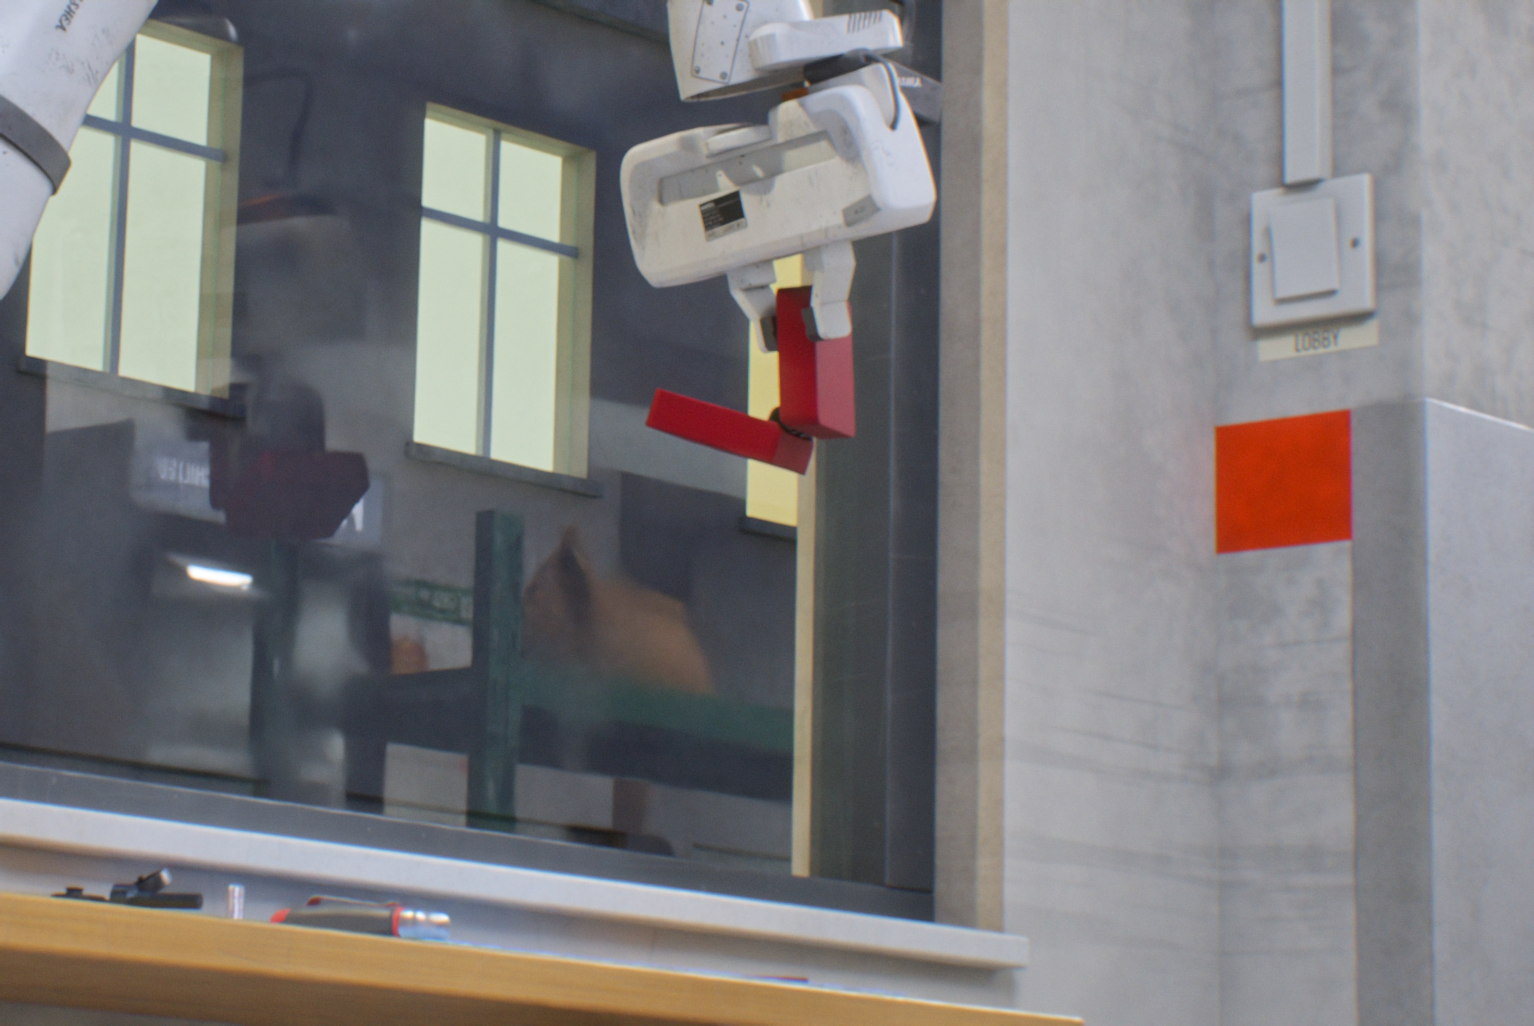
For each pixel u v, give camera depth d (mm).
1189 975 2690
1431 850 2618
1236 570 2757
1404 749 2644
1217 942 2715
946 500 2661
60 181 1919
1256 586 2744
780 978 2104
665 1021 1998
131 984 1894
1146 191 2770
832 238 2244
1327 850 2672
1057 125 2715
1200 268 2800
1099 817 2649
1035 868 2600
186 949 1788
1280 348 2763
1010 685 2607
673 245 2342
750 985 2021
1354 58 2765
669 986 1983
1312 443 2733
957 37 2722
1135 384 2734
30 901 1735
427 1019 2049
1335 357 2734
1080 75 2738
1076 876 2626
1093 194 2731
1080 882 2628
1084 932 2624
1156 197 2777
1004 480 2632
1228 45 2836
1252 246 2783
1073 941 2616
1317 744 2691
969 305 2676
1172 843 2697
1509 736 2692
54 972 1840
